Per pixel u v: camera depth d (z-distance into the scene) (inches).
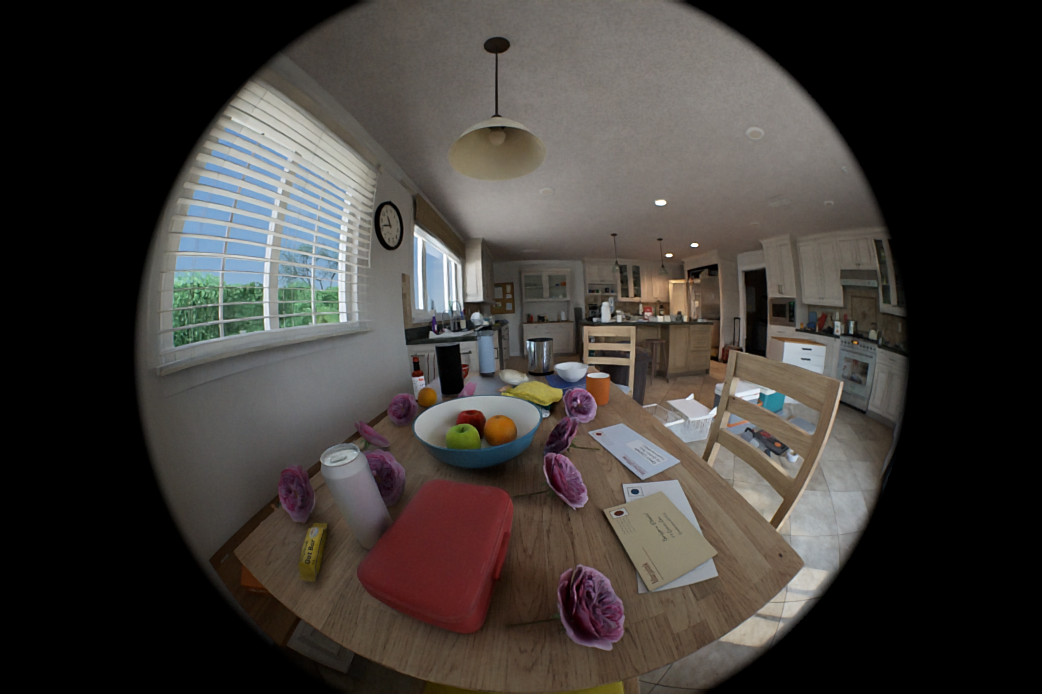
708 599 3.85
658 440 19.05
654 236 136.02
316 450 31.49
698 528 8.37
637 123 38.13
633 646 3.10
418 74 20.80
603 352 79.52
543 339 46.95
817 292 57.77
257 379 20.37
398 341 69.98
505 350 181.81
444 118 38.00
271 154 11.52
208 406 10.04
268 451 20.06
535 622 5.09
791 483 8.70
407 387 74.44
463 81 26.09
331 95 15.97
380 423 25.36
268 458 19.65
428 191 76.58
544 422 25.65
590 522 11.26
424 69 19.80
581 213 109.60
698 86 16.49
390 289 64.58
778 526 7.91
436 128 41.40
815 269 55.50
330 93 15.21
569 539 10.19
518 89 30.44
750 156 31.02
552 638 4.38
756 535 5.73
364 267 47.00
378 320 58.51
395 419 25.18
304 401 30.73
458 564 6.45
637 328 135.89
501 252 188.26
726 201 65.77
